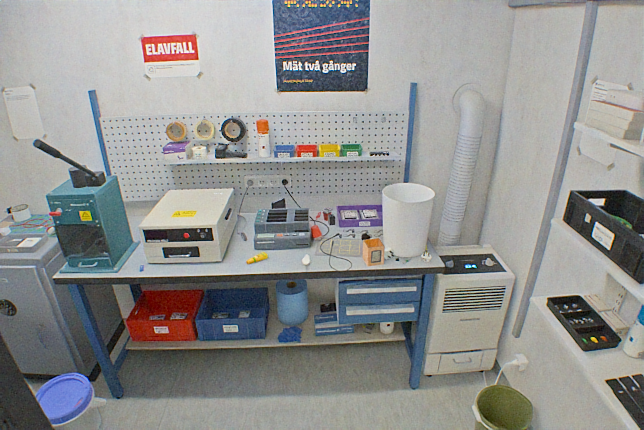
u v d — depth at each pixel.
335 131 2.131
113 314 2.481
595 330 1.250
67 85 1.940
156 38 1.885
